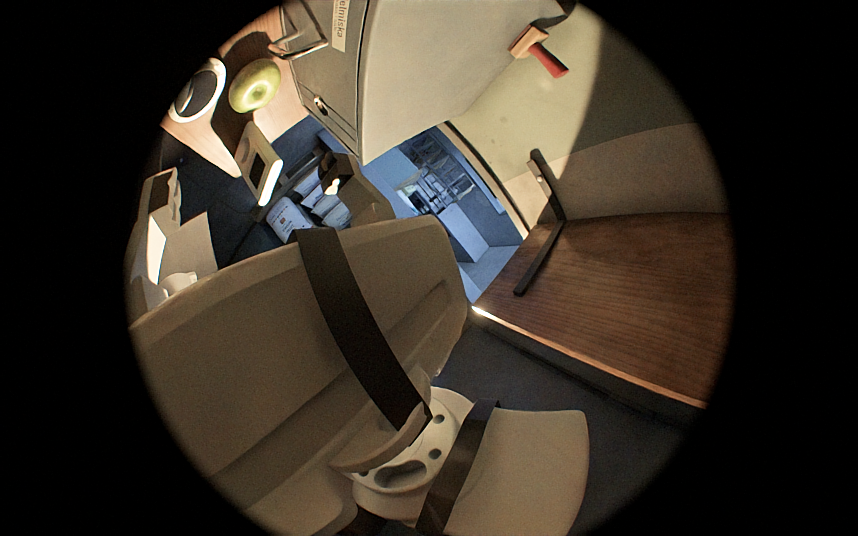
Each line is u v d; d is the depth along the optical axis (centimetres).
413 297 7.3
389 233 7.0
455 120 30.1
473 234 384.1
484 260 369.8
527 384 121.6
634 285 10.9
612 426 38.9
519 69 11.9
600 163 15.4
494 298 30.5
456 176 292.5
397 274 6.9
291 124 18.1
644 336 7.1
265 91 5.9
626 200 15.0
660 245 8.7
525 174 30.0
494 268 316.8
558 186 25.9
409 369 6.0
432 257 9.3
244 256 106.0
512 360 154.0
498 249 360.5
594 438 43.0
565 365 86.3
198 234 12.7
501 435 5.1
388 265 6.6
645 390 23.3
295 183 117.7
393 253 6.9
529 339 107.8
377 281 6.0
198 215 10.8
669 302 5.7
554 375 108.9
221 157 9.3
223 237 77.5
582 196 22.8
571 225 27.2
